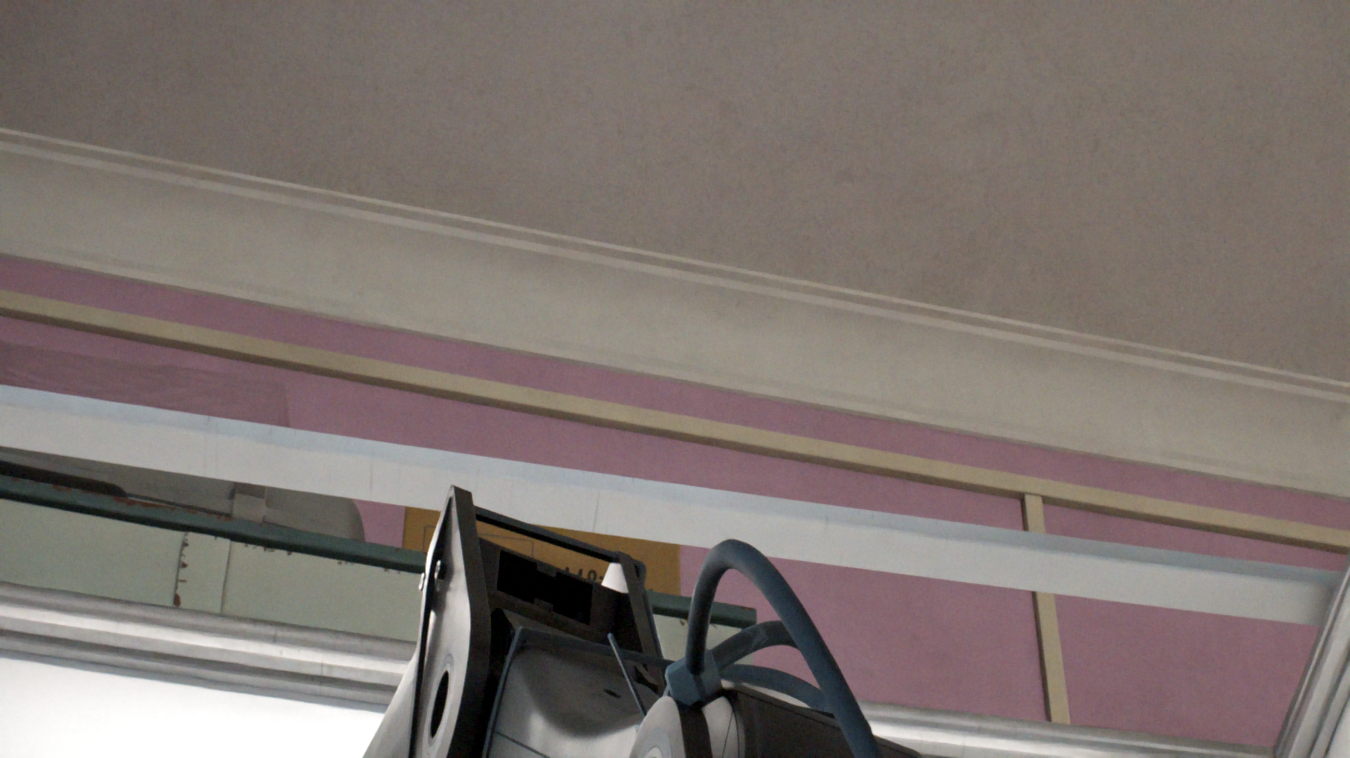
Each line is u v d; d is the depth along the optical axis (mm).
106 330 2930
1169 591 1787
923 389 3172
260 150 3011
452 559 881
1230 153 3038
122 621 1768
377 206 3053
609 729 682
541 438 2991
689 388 3104
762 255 3115
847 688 472
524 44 2932
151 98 2965
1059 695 2891
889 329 3165
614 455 3000
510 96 2973
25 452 2169
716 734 597
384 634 1988
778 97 2981
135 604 1772
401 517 2859
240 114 2981
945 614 2953
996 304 3165
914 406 3157
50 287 2965
